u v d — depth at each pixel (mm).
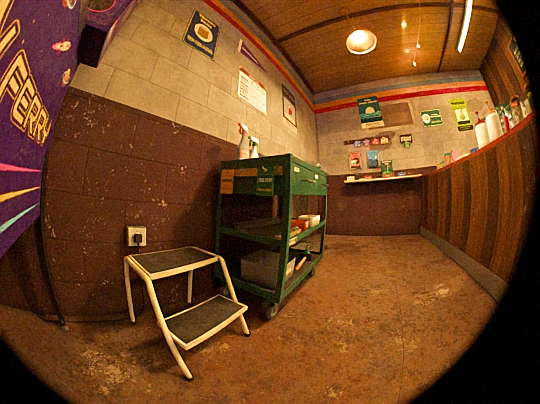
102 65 578
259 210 1416
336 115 2861
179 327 364
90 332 255
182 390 153
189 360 312
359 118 2553
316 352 336
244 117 1379
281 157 784
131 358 230
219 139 1144
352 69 2297
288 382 203
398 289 575
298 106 2445
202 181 1004
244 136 1089
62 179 441
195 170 974
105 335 287
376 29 1379
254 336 496
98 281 460
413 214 1642
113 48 610
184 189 904
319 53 2141
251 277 800
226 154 1182
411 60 1570
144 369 201
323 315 595
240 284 767
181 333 335
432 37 943
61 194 430
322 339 410
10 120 97
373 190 2205
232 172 906
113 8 337
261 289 685
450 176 793
